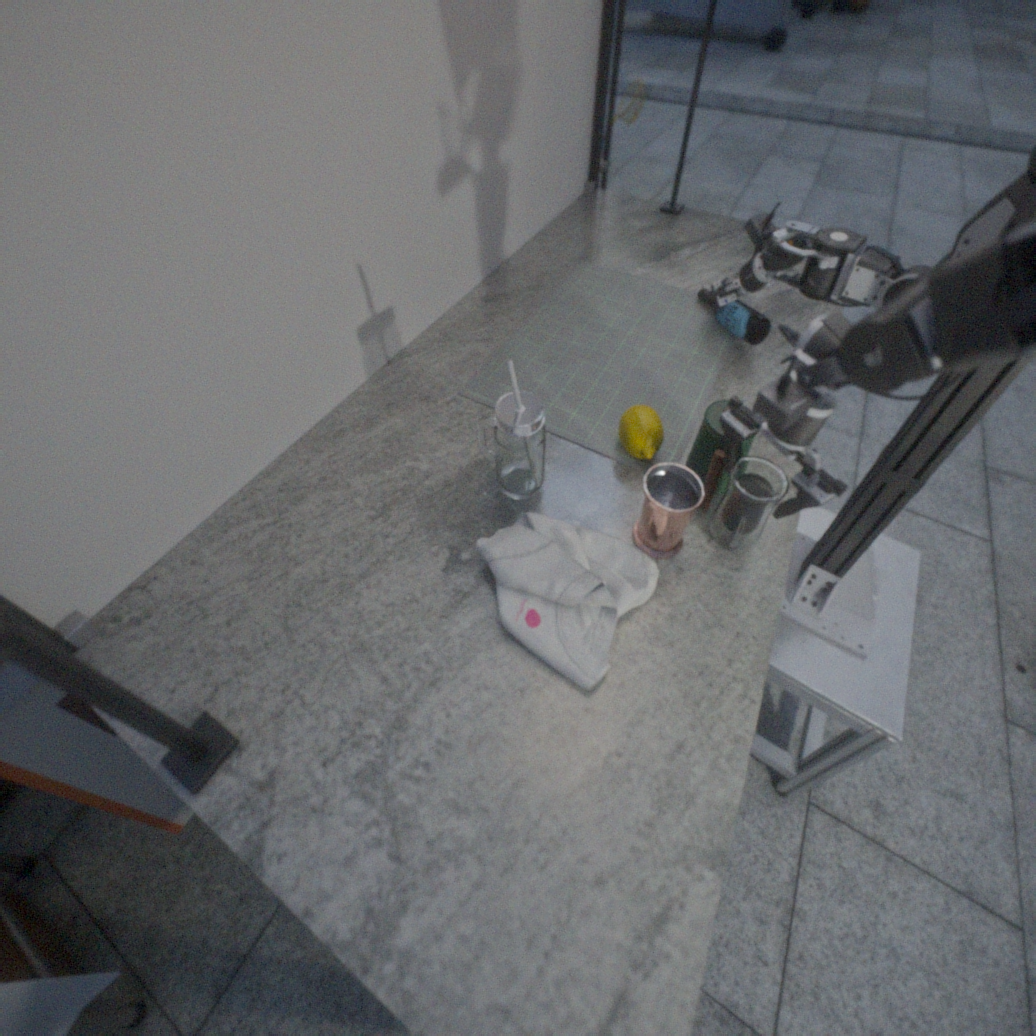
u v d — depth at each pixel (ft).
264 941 3.427
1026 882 3.597
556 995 1.387
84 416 1.847
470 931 1.474
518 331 3.490
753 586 2.201
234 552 2.337
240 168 2.037
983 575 5.214
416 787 1.714
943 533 5.559
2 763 2.297
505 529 2.298
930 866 3.660
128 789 2.970
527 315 3.640
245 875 3.658
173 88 1.745
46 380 1.710
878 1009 3.193
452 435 2.834
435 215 3.207
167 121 1.762
